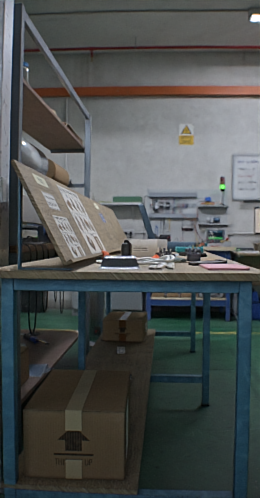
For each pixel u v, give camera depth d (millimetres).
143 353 2942
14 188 1792
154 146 5831
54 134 2999
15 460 1339
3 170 1643
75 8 4688
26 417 1379
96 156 5871
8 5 1650
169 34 5311
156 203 5471
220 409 2446
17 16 1791
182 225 5538
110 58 5861
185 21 4972
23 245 1855
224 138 5784
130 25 5085
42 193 1458
